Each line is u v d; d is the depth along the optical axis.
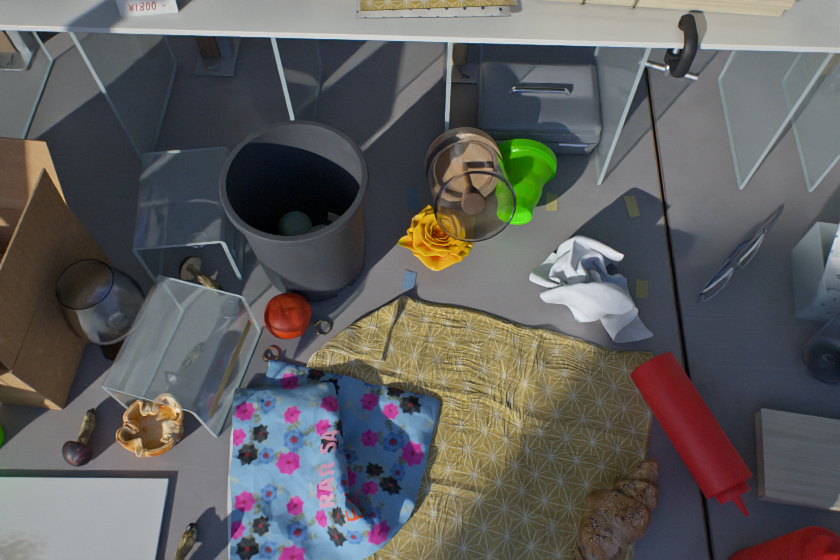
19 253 0.739
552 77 1.027
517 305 0.931
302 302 0.885
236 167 0.831
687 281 0.945
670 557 0.789
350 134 1.062
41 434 0.858
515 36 0.780
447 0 0.770
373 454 0.837
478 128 1.004
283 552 0.787
